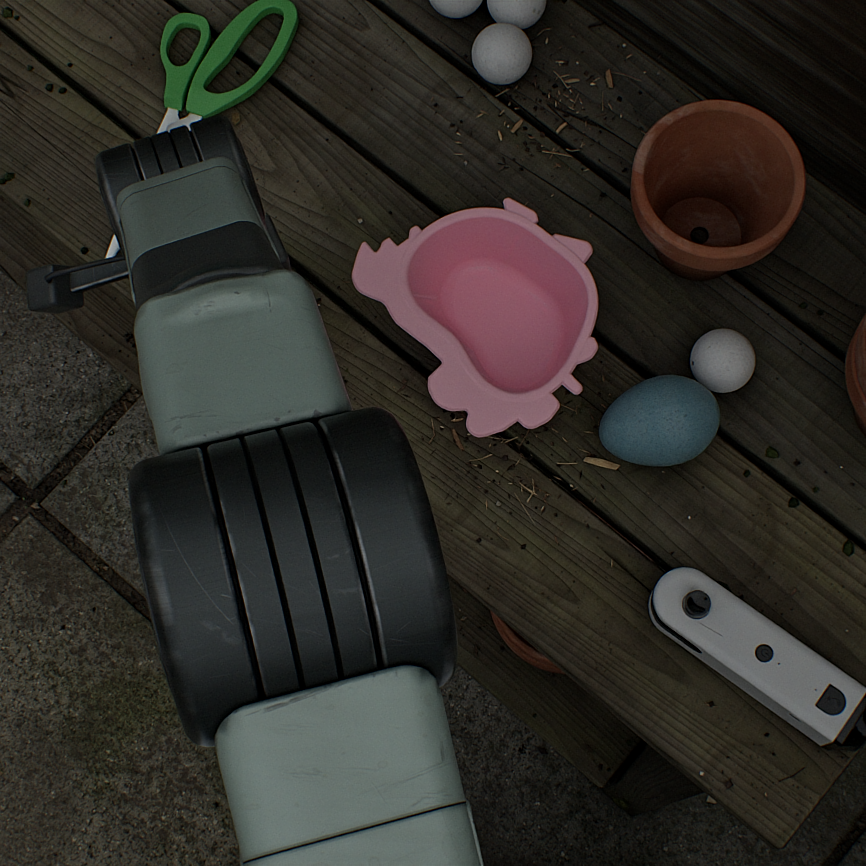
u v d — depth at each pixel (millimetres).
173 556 482
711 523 1031
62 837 1751
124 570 1833
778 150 1003
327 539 487
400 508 492
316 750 493
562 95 1121
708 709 998
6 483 1872
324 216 1102
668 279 1080
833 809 1731
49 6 1156
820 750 988
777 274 1078
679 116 1003
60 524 1856
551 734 1507
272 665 488
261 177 1112
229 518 489
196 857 1740
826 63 1088
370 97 1126
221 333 568
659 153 1018
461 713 1773
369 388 1065
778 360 1061
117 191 765
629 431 1000
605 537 1031
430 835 497
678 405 992
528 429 1051
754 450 1045
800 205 983
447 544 1034
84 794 1763
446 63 1131
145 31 1147
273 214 1104
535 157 1109
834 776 984
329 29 1142
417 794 497
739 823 1730
